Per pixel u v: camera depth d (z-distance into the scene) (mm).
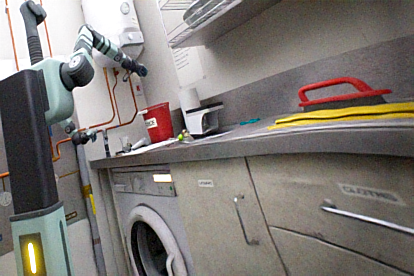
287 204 690
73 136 1534
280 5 1170
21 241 931
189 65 1660
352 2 1006
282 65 1187
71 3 2015
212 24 1184
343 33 1024
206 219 932
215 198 886
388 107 628
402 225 566
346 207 606
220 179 859
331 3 1041
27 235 920
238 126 1210
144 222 1310
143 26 2028
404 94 950
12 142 998
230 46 1399
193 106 1494
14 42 1686
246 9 1124
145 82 2084
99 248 1588
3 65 1667
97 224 1697
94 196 1732
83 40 1221
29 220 922
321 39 1068
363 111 639
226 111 1448
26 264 915
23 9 1237
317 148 599
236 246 837
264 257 765
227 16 1139
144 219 1262
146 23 1992
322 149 593
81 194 1692
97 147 1824
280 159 687
